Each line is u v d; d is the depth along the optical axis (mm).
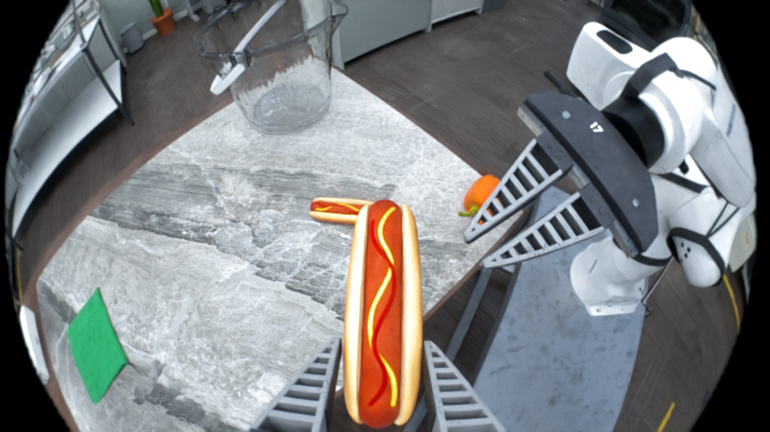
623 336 529
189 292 497
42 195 1541
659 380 943
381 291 175
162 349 440
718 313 1032
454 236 553
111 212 583
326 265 527
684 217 297
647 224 142
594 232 154
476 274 1276
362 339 168
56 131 1619
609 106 166
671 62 132
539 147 178
